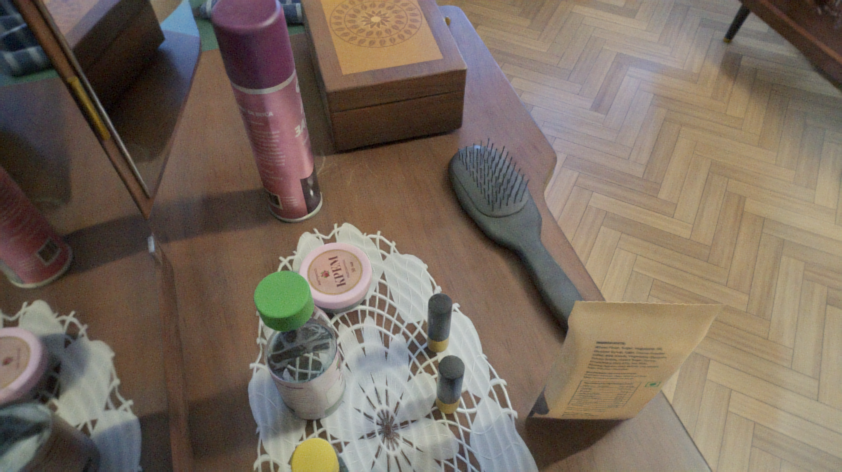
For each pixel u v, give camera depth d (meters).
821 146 1.639
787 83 1.798
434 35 0.609
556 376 0.380
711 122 1.699
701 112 1.724
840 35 1.536
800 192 1.541
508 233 0.542
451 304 0.439
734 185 1.556
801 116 1.711
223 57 0.433
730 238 1.454
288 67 0.446
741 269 1.400
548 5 2.050
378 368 0.480
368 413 0.458
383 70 0.576
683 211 1.505
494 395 0.466
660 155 1.622
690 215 1.497
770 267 1.403
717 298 1.353
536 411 0.435
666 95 1.769
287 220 0.569
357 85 0.563
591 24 1.983
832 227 1.473
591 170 1.590
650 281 1.380
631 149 1.636
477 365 0.481
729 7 2.034
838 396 1.218
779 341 1.289
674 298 1.353
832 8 1.527
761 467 1.134
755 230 1.468
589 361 0.343
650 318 0.325
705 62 1.861
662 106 1.740
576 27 1.974
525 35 1.950
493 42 1.928
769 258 1.418
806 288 1.369
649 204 1.519
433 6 0.640
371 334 0.498
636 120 1.706
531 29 1.969
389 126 0.611
